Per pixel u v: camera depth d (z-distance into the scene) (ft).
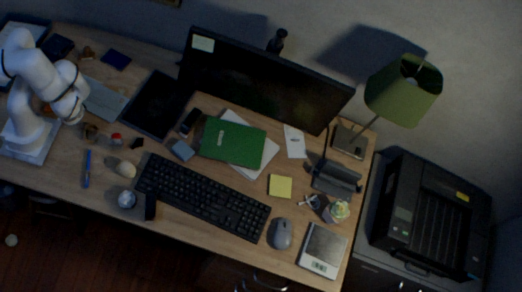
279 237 5.405
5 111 4.848
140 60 5.388
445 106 5.252
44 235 7.130
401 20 4.187
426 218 6.210
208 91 5.023
